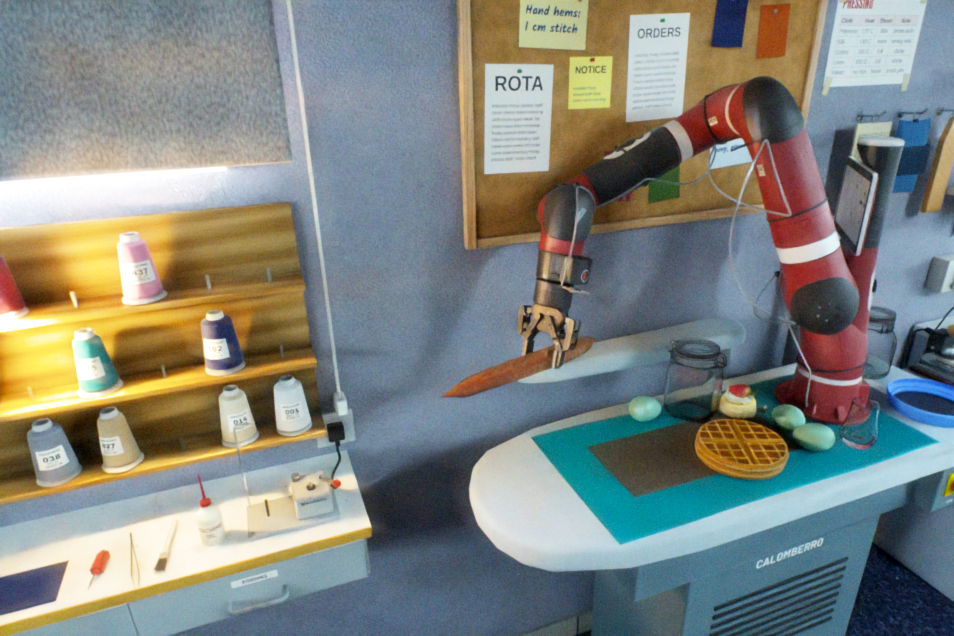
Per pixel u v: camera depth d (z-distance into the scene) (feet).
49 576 3.515
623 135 4.472
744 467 3.920
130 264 3.408
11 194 3.317
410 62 3.807
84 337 3.489
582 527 3.623
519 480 4.042
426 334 4.532
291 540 3.759
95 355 3.524
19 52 2.972
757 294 5.605
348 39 3.636
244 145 3.471
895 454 4.210
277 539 3.770
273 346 4.103
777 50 4.678
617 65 4.258
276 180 3.775
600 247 4.806
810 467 4.098
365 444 4.684
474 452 5.090
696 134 4.078
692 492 3.889
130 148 3.276
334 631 5.244
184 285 3.762
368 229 4.092
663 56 4.354
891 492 4.555
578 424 4.648
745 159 4.940
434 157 4.076
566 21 4.018
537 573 5.894
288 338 4.120
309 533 3.812
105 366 3.577
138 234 3.440
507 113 4.097
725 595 4.493
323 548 3.780
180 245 3.673
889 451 4.243
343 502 4.076
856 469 4.067
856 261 4.287
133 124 3.247
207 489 4.232
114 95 3.183
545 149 4.289
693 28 4.364
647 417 4.562
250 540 3.740
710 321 5.282
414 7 3.702
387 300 4.324
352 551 3.877
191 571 3.544
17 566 3.608
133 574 3.532
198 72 3.283
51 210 3.410
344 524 3.881
